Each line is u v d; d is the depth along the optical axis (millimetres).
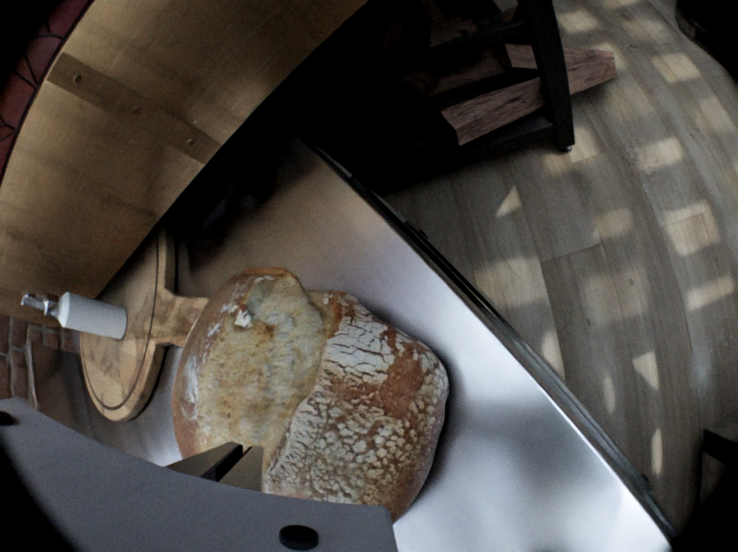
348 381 171
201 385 181
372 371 177
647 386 767
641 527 131
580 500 160
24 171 205
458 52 676
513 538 171
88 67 182
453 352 225
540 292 992
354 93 768
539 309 982
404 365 186
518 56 863
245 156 376
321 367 173
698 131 795
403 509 174
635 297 846
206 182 402
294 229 312
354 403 168
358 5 276
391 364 184
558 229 1004
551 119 908
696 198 784
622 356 829
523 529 171
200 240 378
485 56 939
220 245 358
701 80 789
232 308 201
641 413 755
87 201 274
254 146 372
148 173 292
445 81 993
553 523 163
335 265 283
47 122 190
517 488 182
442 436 214
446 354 227
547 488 173
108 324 374
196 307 327
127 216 316
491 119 873
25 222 244
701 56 785
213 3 208
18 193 215
